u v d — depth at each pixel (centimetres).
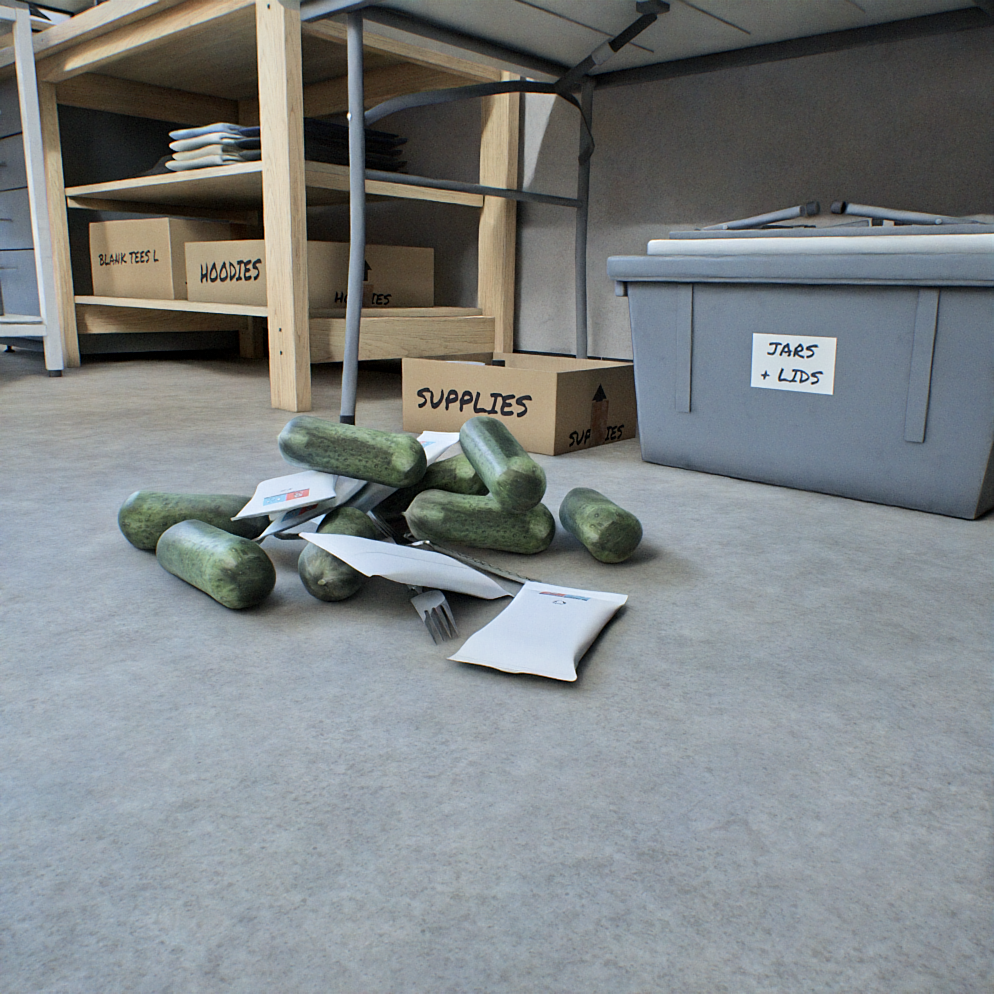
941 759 48.8
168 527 81.0
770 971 33.3
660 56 168.0
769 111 166.3
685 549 87.4
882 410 104.5
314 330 175.1
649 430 128.4
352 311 147.1
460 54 170.0
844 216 159.9
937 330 98.1
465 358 163.2
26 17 203.5
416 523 80.9
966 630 67.9
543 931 35.0
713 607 71.5
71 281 243.3
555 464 128.0
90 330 251.9
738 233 115.5
